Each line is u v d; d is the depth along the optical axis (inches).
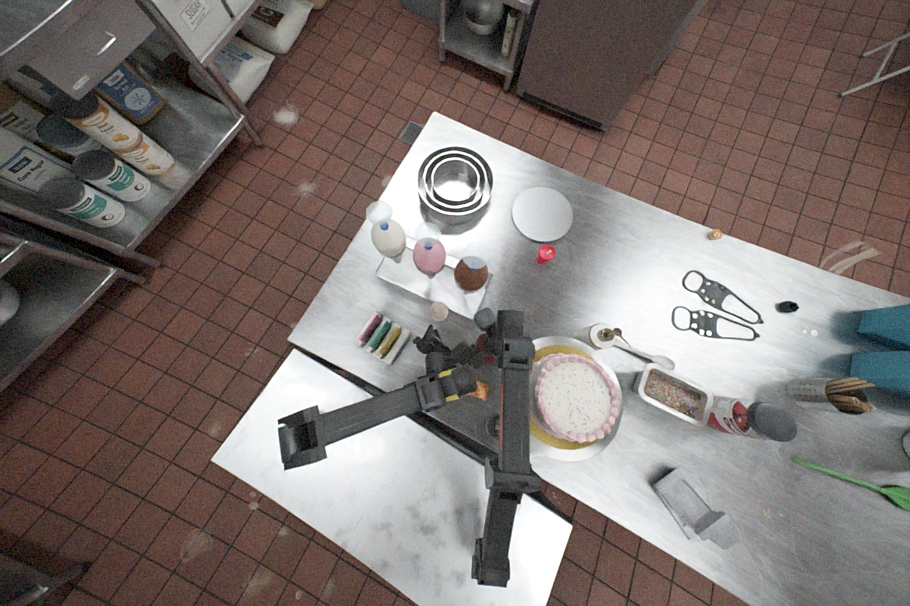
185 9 65.00
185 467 65.65
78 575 61.64
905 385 35.56
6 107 63.59
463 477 34.94
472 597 32.42
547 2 67.82
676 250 41.71
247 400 68.92
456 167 42.84
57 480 65.09
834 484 35.36
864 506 34.99
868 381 37.39
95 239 62.47
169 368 70.42
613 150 87.86
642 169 86.49
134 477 65.20
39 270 67.07
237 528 63.23
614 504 34.02
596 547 63.83
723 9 100.36
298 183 82.73
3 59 46.11
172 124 74.76
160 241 77.60
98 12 51.87
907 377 34.52
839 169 87.11
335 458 35.12
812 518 34.50
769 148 88.61
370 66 92.96
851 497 35.14
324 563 62.05
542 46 74.89
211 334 72.31
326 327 37.93
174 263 76.32
